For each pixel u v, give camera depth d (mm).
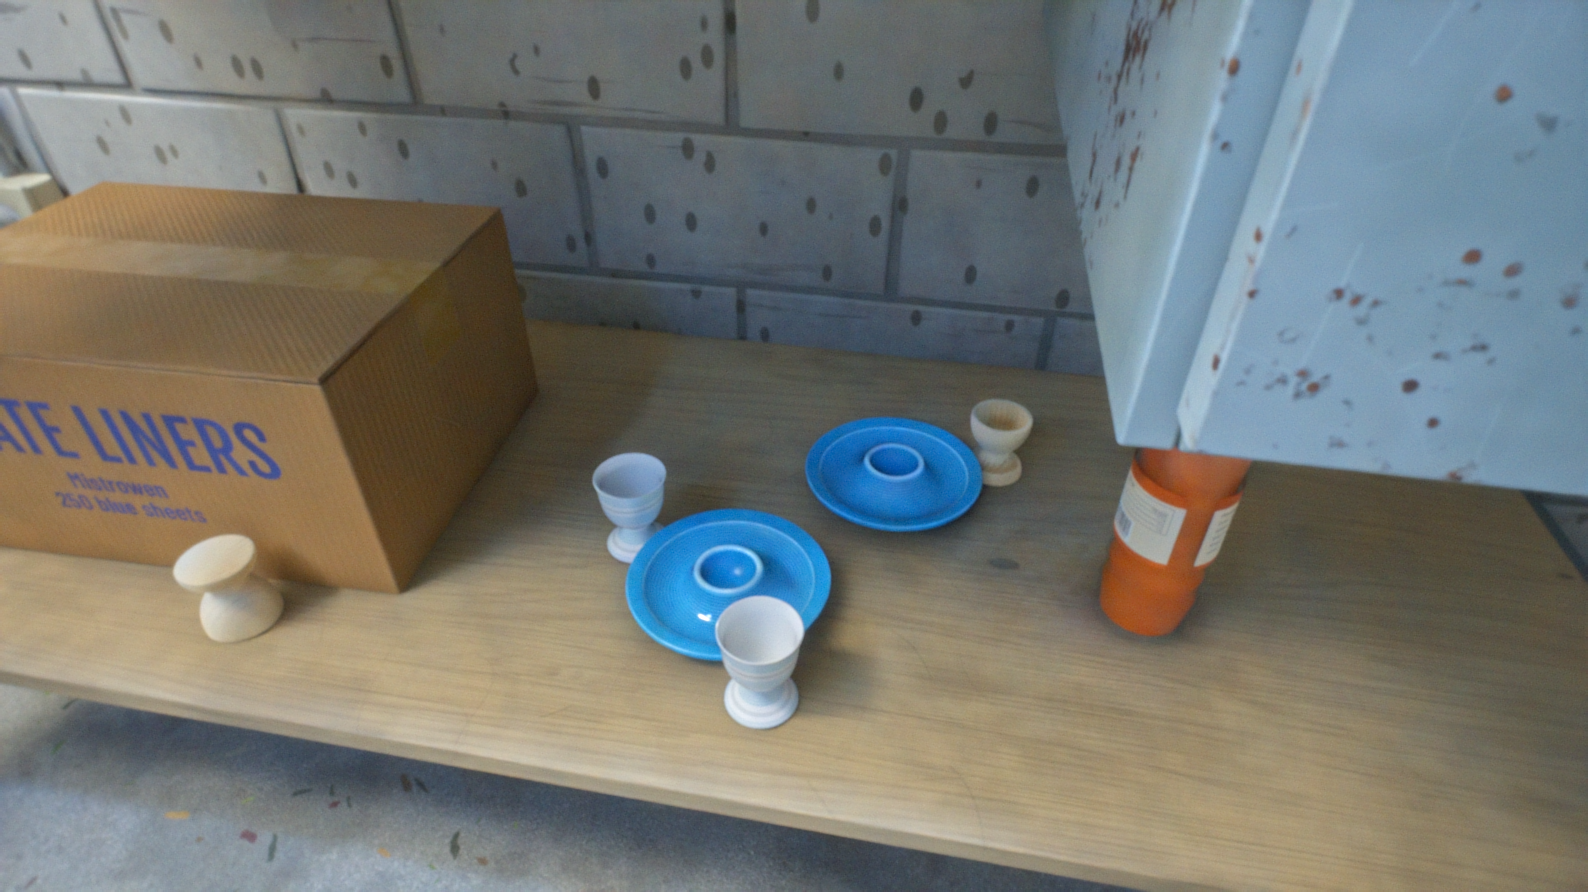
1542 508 722
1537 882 459
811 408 800
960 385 831
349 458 543
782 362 863
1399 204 166
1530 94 151
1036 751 520
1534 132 155
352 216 693
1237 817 487
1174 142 207
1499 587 626
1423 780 506
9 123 912
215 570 560
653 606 591
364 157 859
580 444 756
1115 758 516
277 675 562
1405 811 491
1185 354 212
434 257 635
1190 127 195
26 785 766
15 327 553
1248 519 683
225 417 536
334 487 559
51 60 859
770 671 498
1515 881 460
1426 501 701
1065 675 564
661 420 785
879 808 491
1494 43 148
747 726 531
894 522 650
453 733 528
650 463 638
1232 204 190
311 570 613
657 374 845
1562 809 492
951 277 819
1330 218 170
